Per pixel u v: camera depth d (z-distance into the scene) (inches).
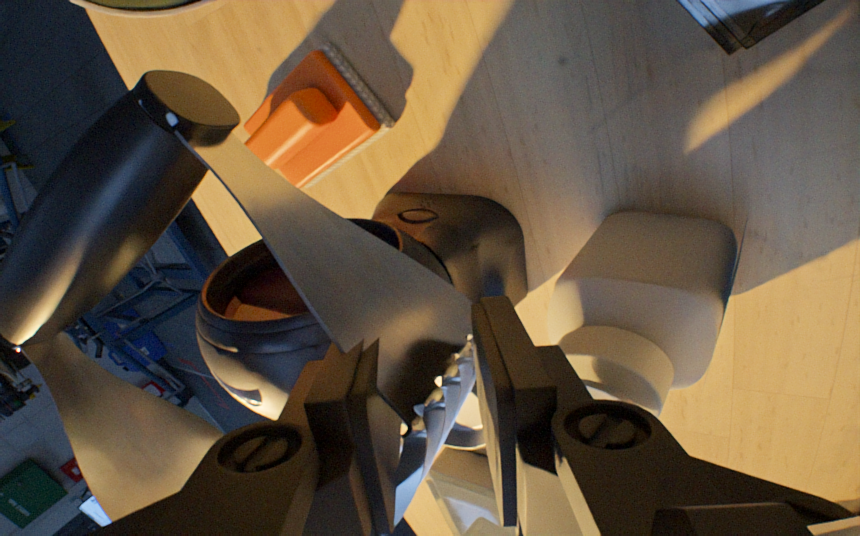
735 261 7.17
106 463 5.04
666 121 6.92
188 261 79.57
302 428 2.26
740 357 8.78
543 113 7.78
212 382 136.35
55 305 4.32
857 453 8.65
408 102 8.90
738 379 9.10
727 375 9.18
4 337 4.89
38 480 113.92
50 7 65.68
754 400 9.20
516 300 9.98
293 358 6.10
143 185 3.44
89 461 4.91
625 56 6.62
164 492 5.35
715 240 6.78
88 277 4.11
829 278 7.06
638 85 6.79
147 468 5.36
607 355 5.40
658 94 6.73
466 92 8.21
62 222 3.62
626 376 5.37
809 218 6.70
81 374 5.35
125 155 3.27
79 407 5.14
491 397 2.70
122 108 3.17
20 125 97.39
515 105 7.93
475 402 13.47
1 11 73.72
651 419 2.12
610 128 7.40
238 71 10.48
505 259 9.31
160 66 11.67
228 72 10.65
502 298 3.60
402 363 3.14
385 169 10.22
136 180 3.39
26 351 4.99
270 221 3.24
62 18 65.92
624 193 7.97
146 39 11.28
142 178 3.39
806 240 6.91
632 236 7.11
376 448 2.59
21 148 104.84
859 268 6.72
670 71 6.45
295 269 3.07
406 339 3.36
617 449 2.02
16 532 112.49
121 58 12.25
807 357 8.06
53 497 116.69
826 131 5.90
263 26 9.35
